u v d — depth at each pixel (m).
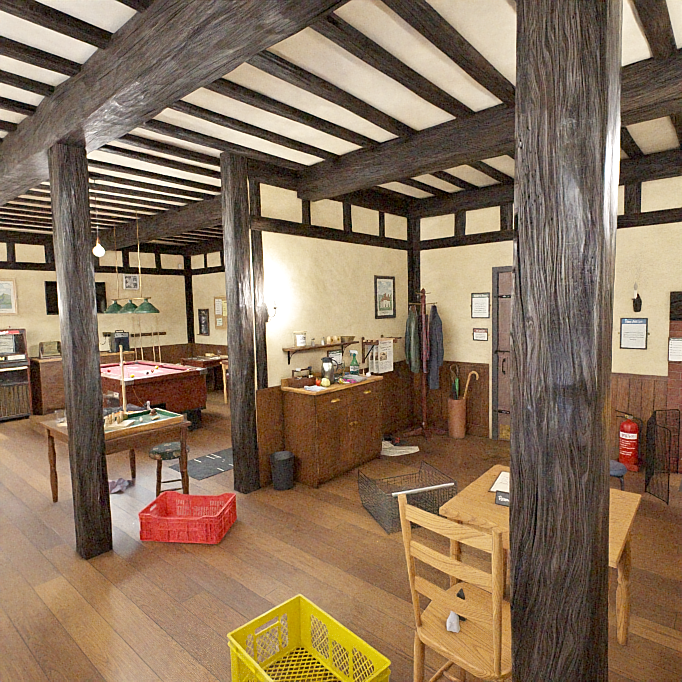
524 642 1.091
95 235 7.589
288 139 3.572
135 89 2.145
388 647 2.208
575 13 0.918
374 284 5.405
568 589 1.014
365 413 4.623
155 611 2.511
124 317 8.649
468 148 3.214
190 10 1.725
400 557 2.985
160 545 3.209
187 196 5.199
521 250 1.024
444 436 5.636
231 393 4.057
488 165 4.420
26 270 7.424
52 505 3.912
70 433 3.044
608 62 0.911
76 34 2.105
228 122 3.161
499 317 5.316
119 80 2.125
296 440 4.262
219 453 5.178
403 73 2.544
